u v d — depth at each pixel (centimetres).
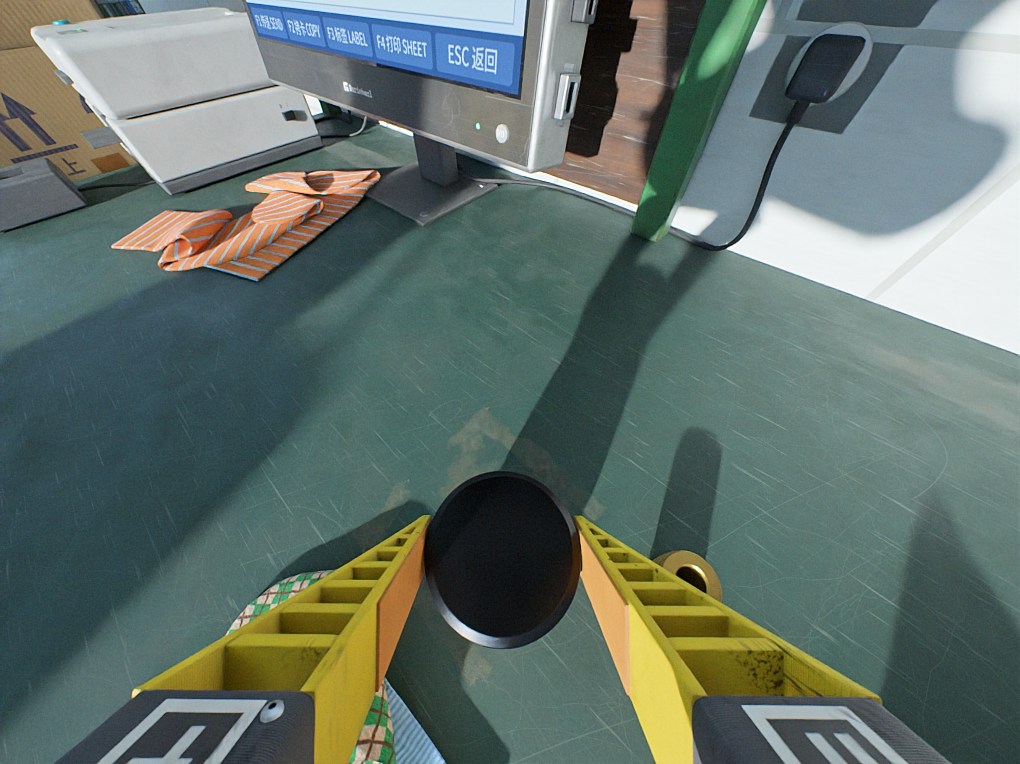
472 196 46.9
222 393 27.7
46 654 17.6
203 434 25.4
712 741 5.2
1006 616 17.6
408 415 26.0
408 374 28.5
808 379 27.2
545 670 16.8
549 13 20.9
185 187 50.0
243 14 47.1
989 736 15.0
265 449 24.5
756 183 33.4
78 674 17.1
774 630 17.5
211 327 32.7
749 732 5.1
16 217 44.7
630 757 14.9
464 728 15.6
